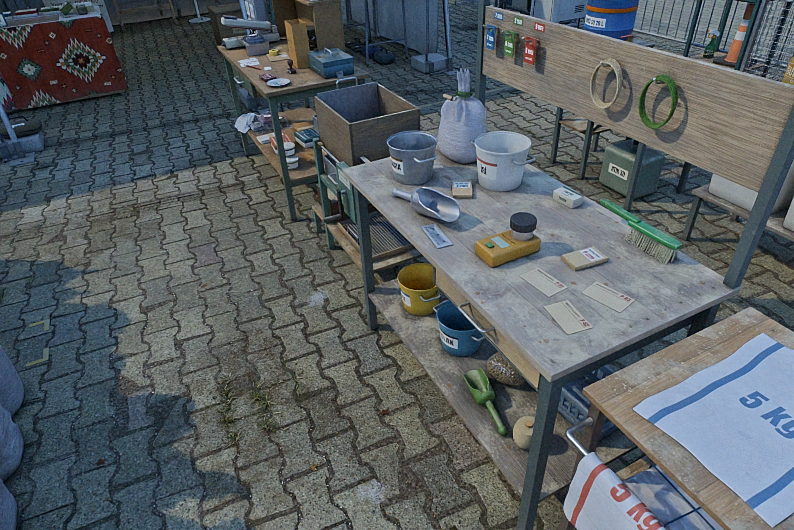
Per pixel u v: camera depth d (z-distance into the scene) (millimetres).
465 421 1790
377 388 2205
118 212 3509
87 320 2639
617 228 1629
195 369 2340
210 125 4706
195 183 3805
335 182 2541
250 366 2338
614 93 1533
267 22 3627
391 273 2838
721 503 963
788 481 989
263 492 1854
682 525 1235
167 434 2069
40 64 5038
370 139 2321
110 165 4119
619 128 1555
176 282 2860
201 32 7701
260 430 2064
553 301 1369
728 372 1204
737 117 1239
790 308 2483
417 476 1878
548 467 1638
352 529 1737
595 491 1128
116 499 1858
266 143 3634
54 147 4459
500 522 1731
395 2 6374
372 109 2713
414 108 2377
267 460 1958
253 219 3362
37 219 3482
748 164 1249
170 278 2892
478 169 1861
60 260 3080
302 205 3479
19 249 3196
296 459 1953
